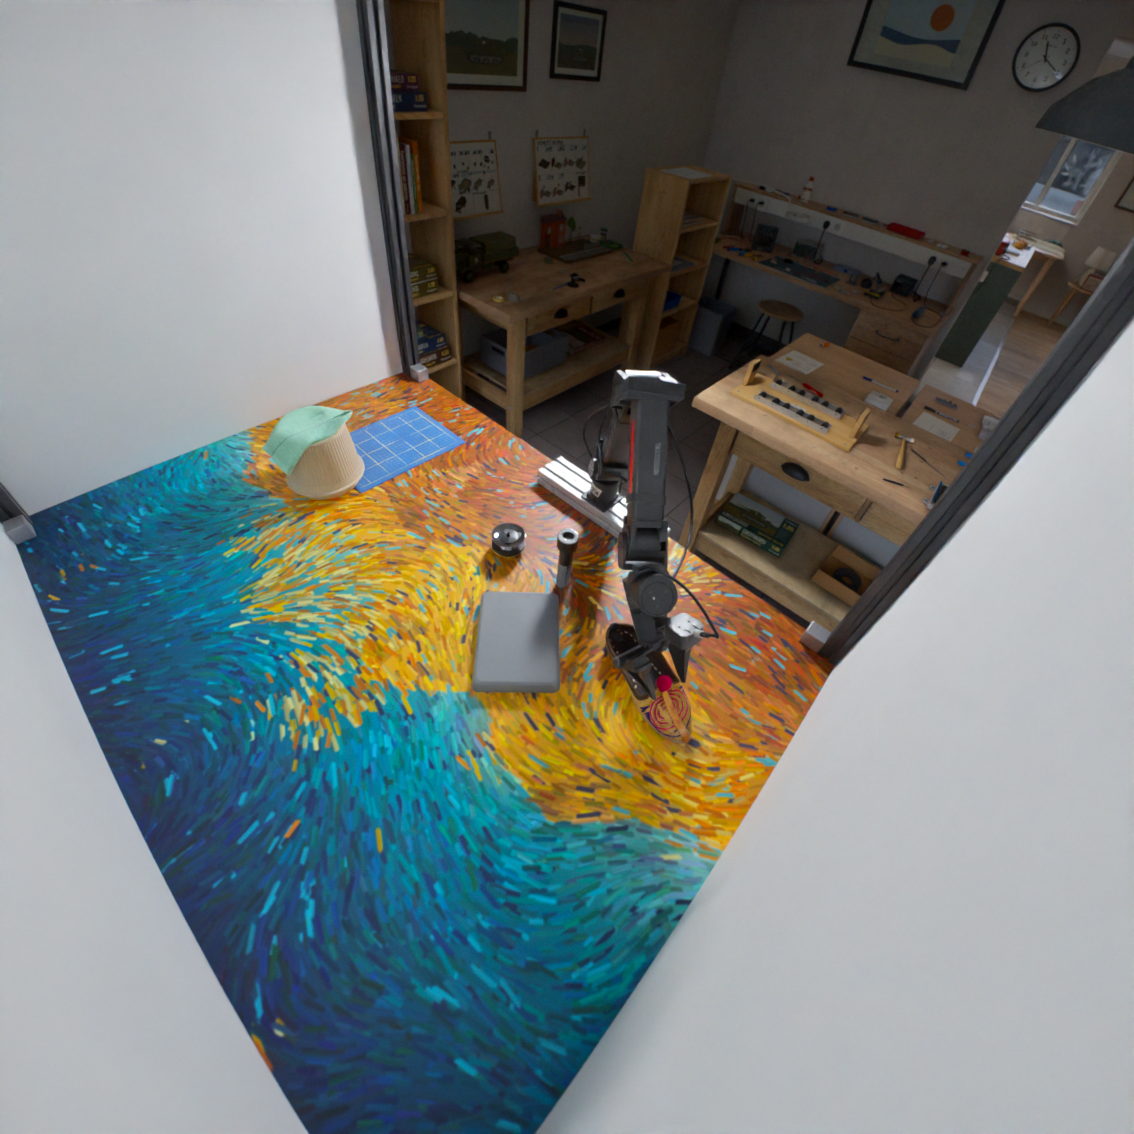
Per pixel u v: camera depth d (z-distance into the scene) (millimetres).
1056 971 121
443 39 1680
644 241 3057
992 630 332
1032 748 202
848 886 276
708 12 2931
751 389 1788
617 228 3419
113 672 786
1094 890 128
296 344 1237
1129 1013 96
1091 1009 105
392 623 920
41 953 328
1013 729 226
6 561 820
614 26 2509
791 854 416
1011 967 136
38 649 718
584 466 2750
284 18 867
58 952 345
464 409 1424
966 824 211
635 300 3074
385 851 669
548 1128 464
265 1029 524
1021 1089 106
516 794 742
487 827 706
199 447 1189
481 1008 565
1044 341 5312
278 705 789
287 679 821
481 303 2298
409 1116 491
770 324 4049
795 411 1703
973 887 178
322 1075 504
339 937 596
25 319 827
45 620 831
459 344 2517
